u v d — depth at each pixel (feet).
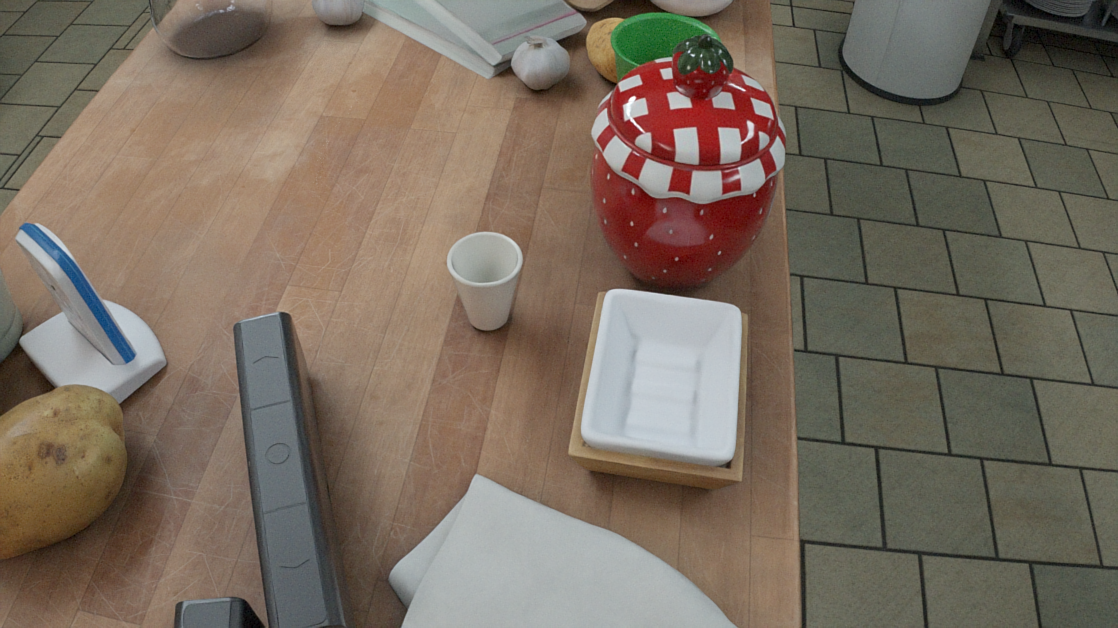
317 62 2.607
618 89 1.753
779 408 1.792
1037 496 4.776
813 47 7.881
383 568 1.541
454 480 1.666
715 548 1.580
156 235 2.096
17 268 2.014
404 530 1.593
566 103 2.479
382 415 1.762
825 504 4.752
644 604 1.429
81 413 1.501
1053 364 5.435
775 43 7.899
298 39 2.695
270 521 1.377
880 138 6.985
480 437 1.733
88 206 2.166
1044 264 6.056
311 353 1.863
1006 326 5.650
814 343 5.525
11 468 1.384
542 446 1.722
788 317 1.961
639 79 1.750
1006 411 5.182
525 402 1.792
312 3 2.683
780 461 1.707
